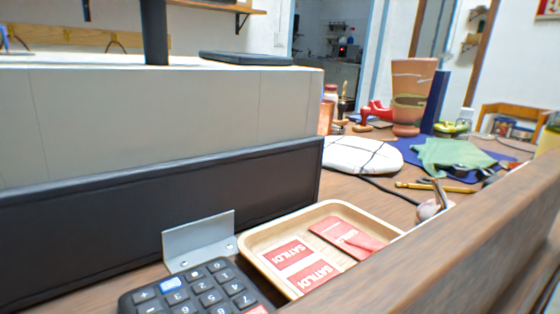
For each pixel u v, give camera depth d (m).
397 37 2.495
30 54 0.293
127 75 0.243
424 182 0.520
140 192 0.268
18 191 0.216
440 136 0.784
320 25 6.733
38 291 0.241
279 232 0.346
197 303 0.241
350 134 0.813
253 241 0.323
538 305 0.587
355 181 0.522
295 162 0.379
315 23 6.682
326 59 6.474
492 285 0.240
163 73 0.259
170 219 0.295
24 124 0.212
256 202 0.359
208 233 0.326
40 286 0.241
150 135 0.269
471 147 0.699
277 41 1.856
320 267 0.303
